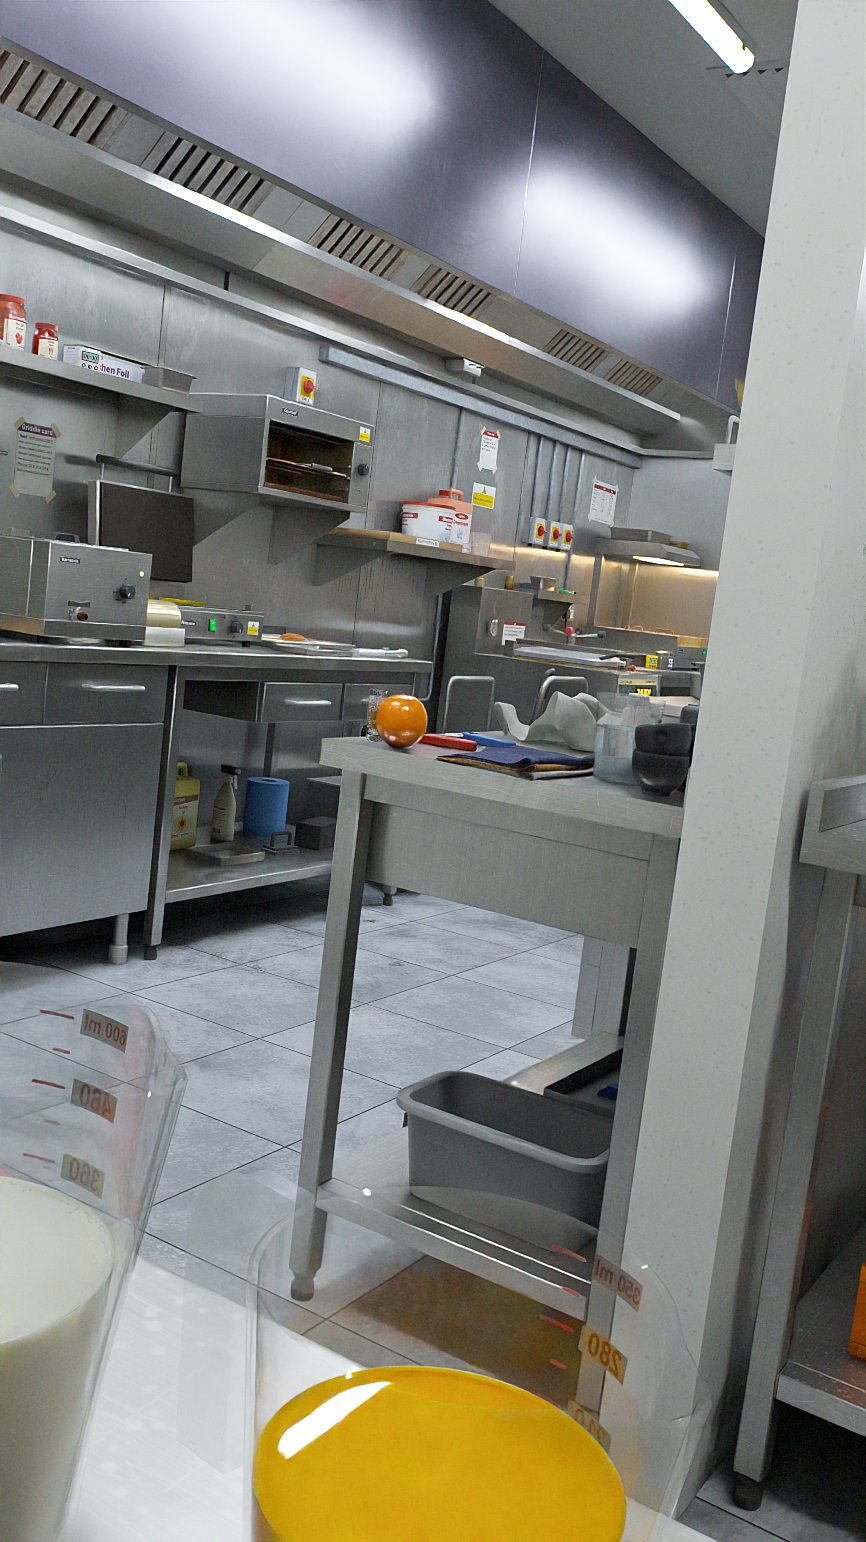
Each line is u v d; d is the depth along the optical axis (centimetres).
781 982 172.5
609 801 178.3
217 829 472.5
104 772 361.3
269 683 412.7
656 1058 170.7
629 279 462.6
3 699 329.1
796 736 161.0
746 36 368.7
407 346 555.9
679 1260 170.2
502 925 481.4
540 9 369.2
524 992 400.9
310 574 531.2
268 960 403.0
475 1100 220.6
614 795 177.9
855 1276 201.6
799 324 157.1
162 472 440.2
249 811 489.9
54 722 343.8
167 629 383.4
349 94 325.7
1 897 338.7
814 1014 168.2
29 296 399.2
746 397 160.9
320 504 469.1
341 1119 289.4
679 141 457.5
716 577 735.0
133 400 431.0
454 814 195.4
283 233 451.2
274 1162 264.2
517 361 597.8
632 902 185.0
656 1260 171.9
